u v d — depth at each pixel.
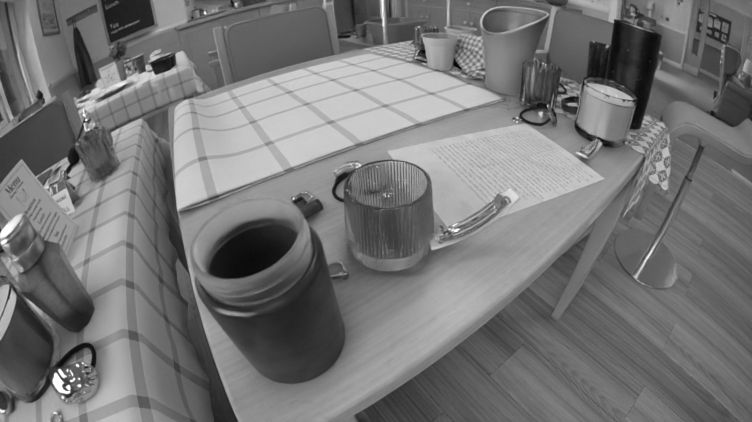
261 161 0.443
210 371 0.918
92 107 1.048
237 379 0.209
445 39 0.684
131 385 0.191
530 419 0.751
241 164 0.436
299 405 0.195
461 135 0.477
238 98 0.691
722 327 0.780
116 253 0.312
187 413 0.242
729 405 0.529
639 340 0.866
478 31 2.967
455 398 0.839
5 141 0.523
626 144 0.451
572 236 0.308
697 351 0.751
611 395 0.745
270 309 0.151
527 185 0.372
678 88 3.496
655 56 0.389
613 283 1.079
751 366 0.586
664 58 5.249
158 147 0.786
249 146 0.483
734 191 1.454
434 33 0.753
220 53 0.944
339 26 5.058
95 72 2.411
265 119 0.555
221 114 0.611
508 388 0.840
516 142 0.456
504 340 0.970
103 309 0.247
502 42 0.541
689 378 0.687
